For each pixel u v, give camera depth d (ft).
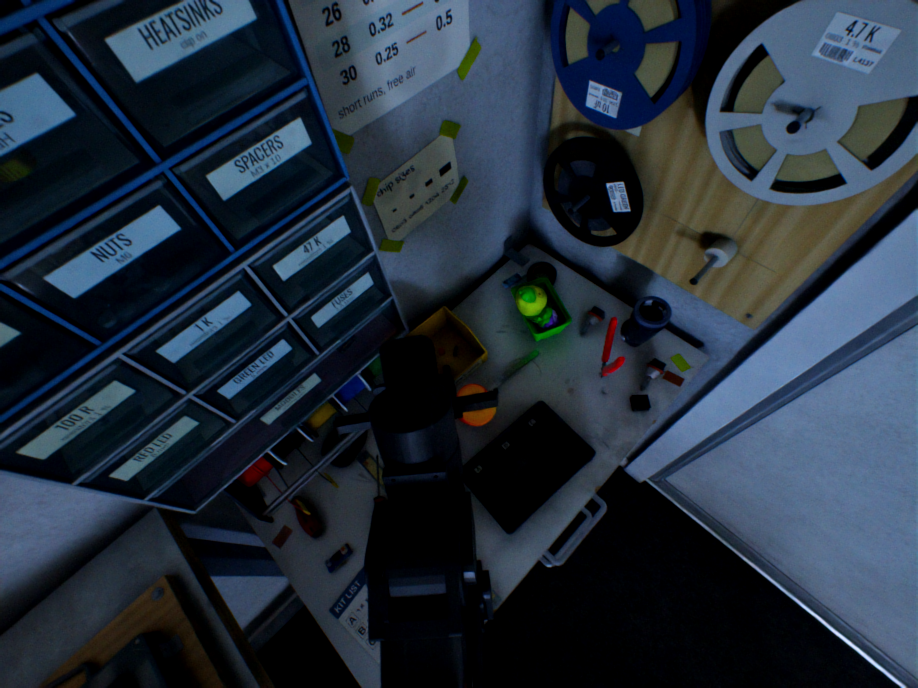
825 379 2.119
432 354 1.152
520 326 2.616
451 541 0.878
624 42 1.454
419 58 1.511
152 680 1.443
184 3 0.634
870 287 1.565
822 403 2.236
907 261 1.428
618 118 1.660
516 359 2.514
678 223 1.990
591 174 2.013
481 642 1.461
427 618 0.843
